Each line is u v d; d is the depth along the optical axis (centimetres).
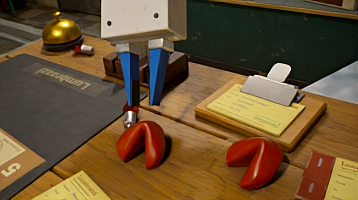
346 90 76.1
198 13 239.8
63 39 69.9
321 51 199.8
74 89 56.7
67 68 63.6
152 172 39.5
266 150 35.4
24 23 388.6
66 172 40.7
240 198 35.3
